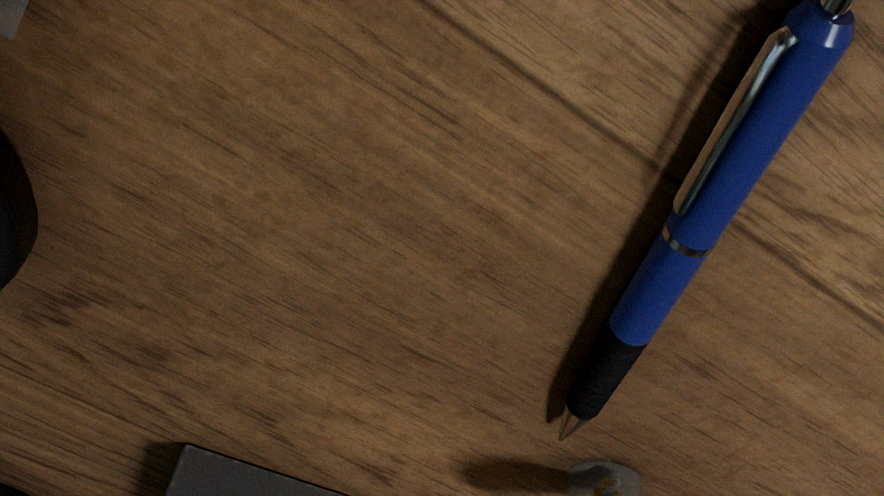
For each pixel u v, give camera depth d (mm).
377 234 186
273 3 147
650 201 167
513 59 147
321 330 216
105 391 256
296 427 254
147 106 169
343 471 271
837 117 146
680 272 166
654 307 174
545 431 235
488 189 171
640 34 140
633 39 141
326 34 150
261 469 276
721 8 135
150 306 219
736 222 167
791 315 185
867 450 218
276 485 275
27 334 239
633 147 158
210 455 272
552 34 143
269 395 243
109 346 237
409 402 234
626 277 184
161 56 159
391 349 217
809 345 191
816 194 159
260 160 175
